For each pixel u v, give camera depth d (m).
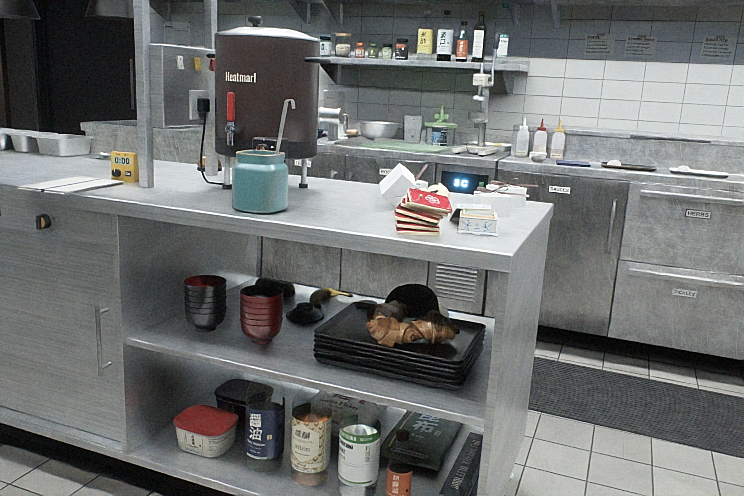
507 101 3.691
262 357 1.690
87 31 4.776
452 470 1.741
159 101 1.791
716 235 2.797
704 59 3.296
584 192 2.960
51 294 1.870
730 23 3.224
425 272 3.322
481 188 1.728
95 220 1.712
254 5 4.143
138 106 1.796
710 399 2.762
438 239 1.409
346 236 1.441
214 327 1.851
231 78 1.758
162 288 1.890
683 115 3.381
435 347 1.632
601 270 3.001
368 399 1.528
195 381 2.108
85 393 1.901
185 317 1.940
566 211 3.006
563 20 3.499
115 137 3.880
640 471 2.210
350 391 1.542
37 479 1.997
